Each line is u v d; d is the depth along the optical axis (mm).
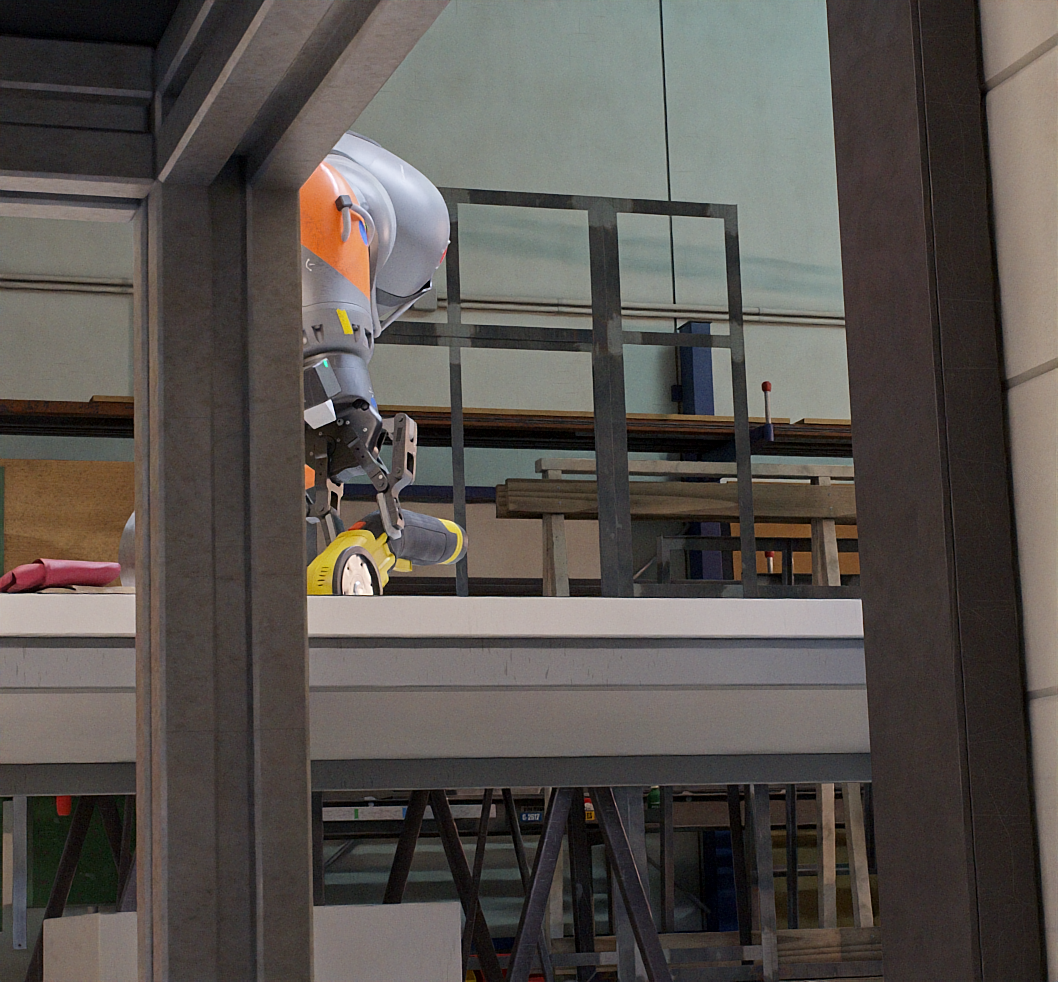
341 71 659
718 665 1868
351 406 2188
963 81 1614
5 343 8507
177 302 746
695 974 6612
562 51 9349
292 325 756
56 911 5323
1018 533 1573
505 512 7006
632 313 9214
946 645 1543
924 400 1579
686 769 3167
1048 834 1529
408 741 2787
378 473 2161
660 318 9269
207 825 720
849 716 2647
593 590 8367
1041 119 1558
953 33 1618
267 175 746
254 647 735
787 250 9482
